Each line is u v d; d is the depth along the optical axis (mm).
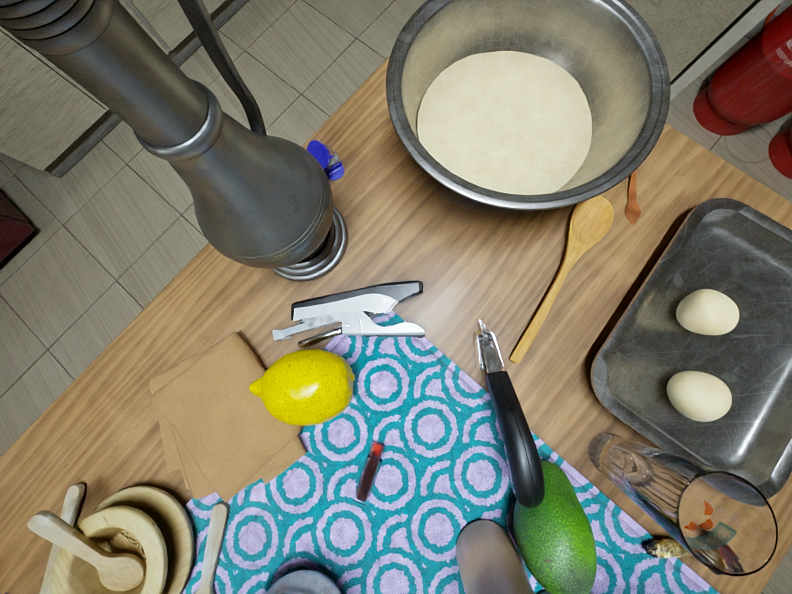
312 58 1392
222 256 358
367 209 358
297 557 297
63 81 1134
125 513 280
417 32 278
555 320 326
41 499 322
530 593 214
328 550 297
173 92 135
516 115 321
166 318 349
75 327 1234
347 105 383
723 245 329
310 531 300
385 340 328
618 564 282
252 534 302
